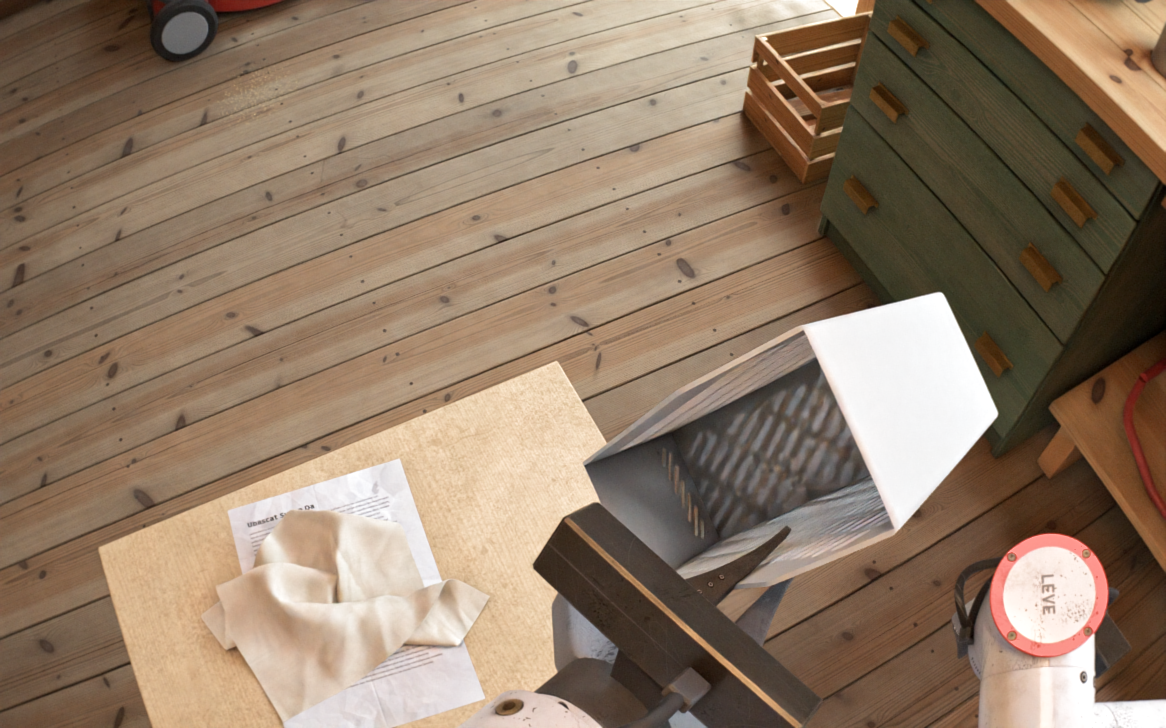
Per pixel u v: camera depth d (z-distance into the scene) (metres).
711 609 0.390
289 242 2.188
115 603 1.015
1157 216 1.379
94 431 1.887
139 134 2.390
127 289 2.098
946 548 1.824
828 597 1.764
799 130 2.277
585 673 0.413
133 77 2.527
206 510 1.091
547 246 2.204
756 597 1.762
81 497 1.800
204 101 2.462
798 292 2.161
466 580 1.063
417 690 0.989
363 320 2.073
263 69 2.537
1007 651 0.566
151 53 2.588
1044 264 1.577
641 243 2.220
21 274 2.115
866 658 1.697
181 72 2.535
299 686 0.980
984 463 1.933
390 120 2.422
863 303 2.152
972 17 1.512
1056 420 1.994
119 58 2.579
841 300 2.154
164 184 2.286
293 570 1.027
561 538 0.396
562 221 2.247
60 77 2.538
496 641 1.025
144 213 2.230
